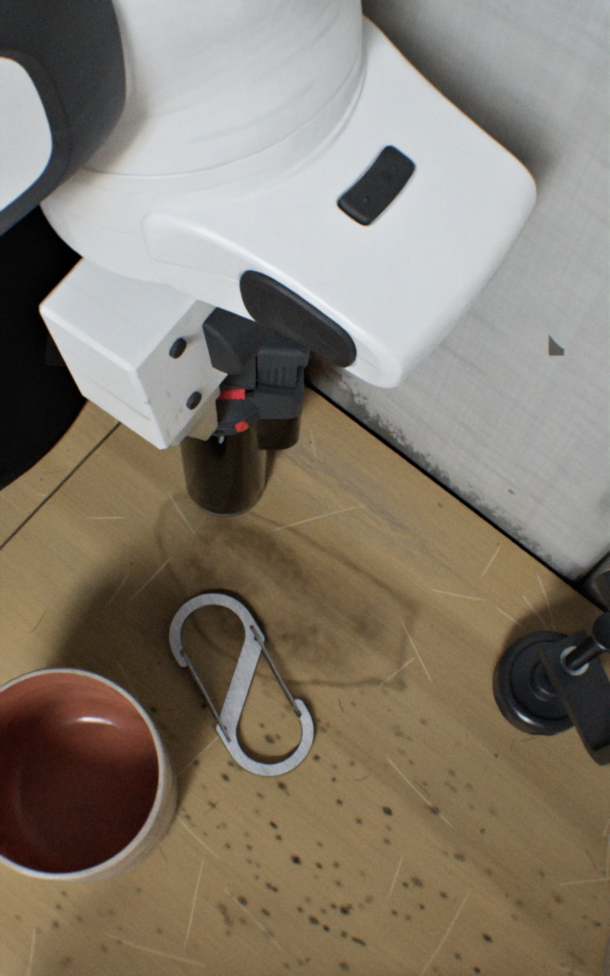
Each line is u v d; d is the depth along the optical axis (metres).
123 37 0.185
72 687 0.441
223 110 0.216
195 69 0.203
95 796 0.469
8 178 0.181
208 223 0.238
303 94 0.224
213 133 0.220
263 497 0.524
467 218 0.250
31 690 0.428
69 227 0.262
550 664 0.442
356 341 0.244
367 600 0.509
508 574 0.517
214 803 0.472
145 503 0.520
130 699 0.407
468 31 0.290
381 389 0.503
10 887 0.454
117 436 0.531
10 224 0.189
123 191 0.234
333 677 0.495
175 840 0.466
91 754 0.475
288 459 0.532
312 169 0.244
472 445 0.484
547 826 0.475
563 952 0.456
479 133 0.256
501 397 0.435
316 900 0.460
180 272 0.257
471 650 0.503
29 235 0.443
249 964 0.448
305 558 0.515
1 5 0.151
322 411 0.542
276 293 0.248
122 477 0.524
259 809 0.472
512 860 0.469
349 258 0.242
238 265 0.244
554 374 0.396
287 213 0.241
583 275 0.340
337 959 0.451
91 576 0.506
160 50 0.193
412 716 0.491
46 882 0.456
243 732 0.484
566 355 0.381
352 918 0.457
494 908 0.462
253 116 0.220
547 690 0.469
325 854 0.467
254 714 0.487
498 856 0.470
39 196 0.188
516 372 0.413
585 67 0.272
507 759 0.486
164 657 0.494
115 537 0.513
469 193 0.251
